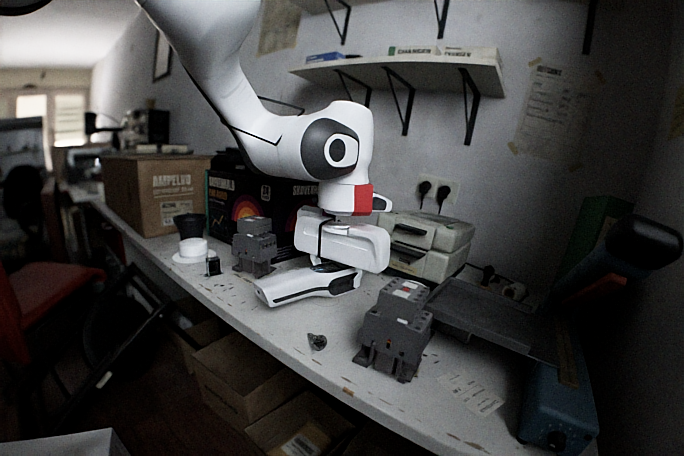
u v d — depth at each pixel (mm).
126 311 974
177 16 139
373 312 345
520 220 796
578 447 241
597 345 619
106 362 679
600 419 451
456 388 355
